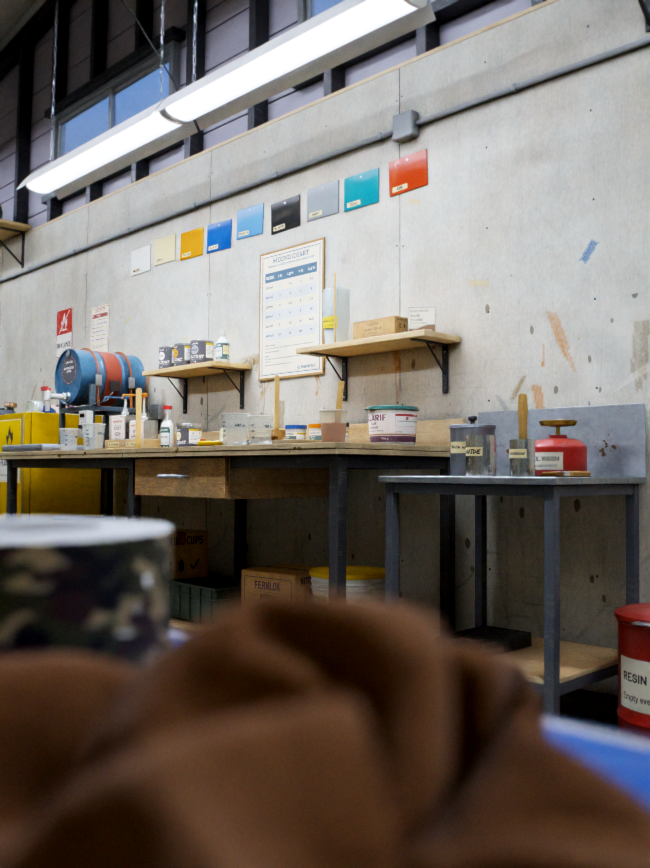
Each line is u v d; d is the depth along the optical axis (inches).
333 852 3.70
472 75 119.27
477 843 4.98
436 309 122.60
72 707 6.31
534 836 5.45
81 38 212.60
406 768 4.78
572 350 106.69
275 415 130.21
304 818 3.78
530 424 108.74
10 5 220.72
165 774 3.77
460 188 120.20
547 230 109.82
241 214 155.73
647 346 99.58
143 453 128.10
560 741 8.27
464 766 6.23
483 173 117.41
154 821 3.62
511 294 113.50
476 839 5.44
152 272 176.92
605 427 101.26
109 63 201.61
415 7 102.04
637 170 101.09
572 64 106.78
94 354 166.33
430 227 123.90
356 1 102.06
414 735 4.89
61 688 6.32
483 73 117.90
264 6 157.78
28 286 219.41
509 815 5.58
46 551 9.14
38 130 228.06
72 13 216.91
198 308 164.64
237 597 127.39
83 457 141.31
